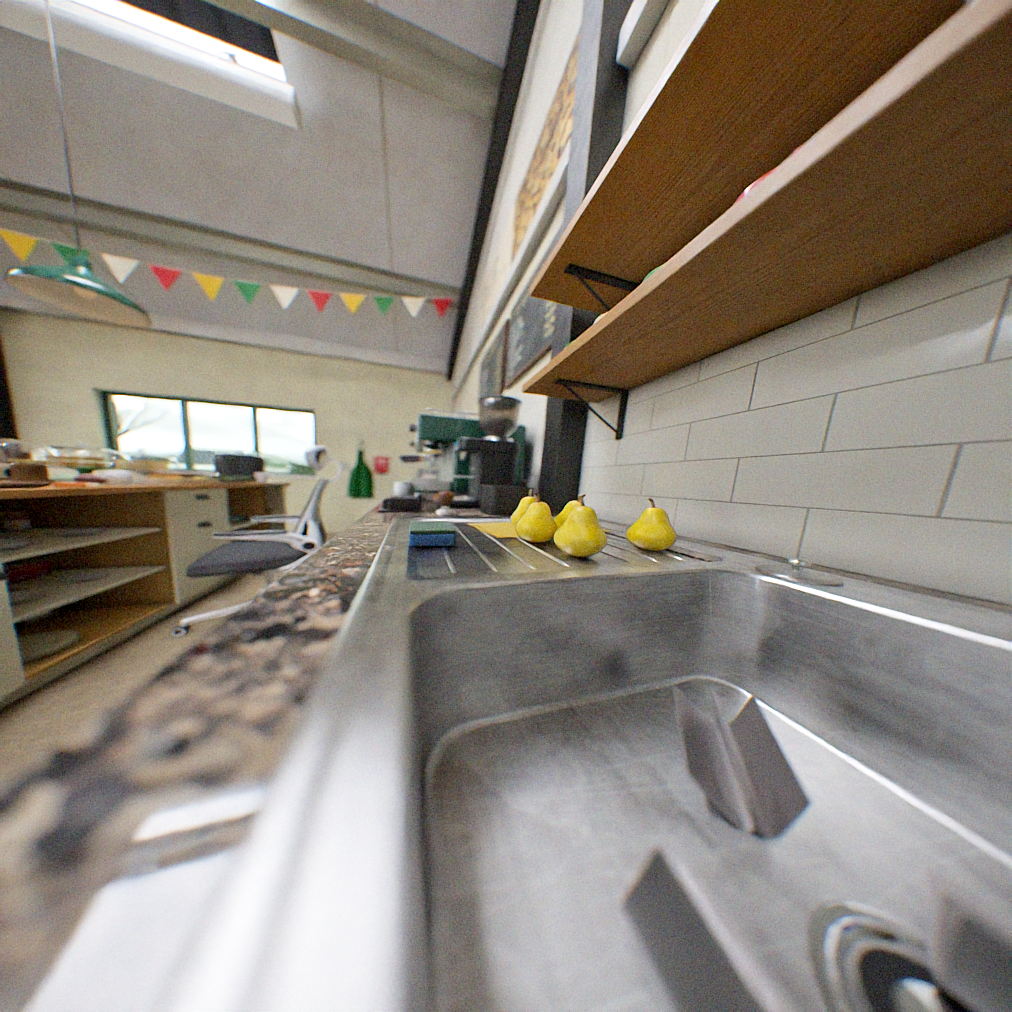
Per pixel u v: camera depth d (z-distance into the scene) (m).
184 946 0.055
